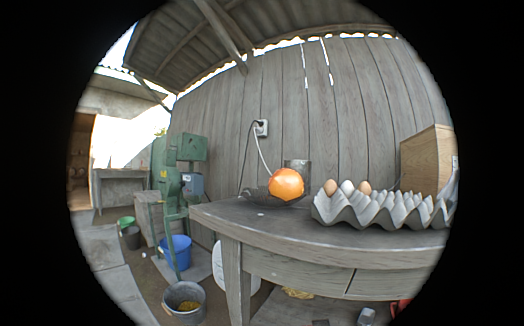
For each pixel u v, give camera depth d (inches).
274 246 5.99
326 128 26.31
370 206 6.04
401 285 3.56
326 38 23.80
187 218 44.62
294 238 5.62
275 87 32.16
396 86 16.85
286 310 15.95
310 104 27.83
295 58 28.90
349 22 19.69
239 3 19.18
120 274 18.16
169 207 30.67
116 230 38.43
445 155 6.12
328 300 16.87
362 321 9.40
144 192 49.50
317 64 26.15
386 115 19.32
